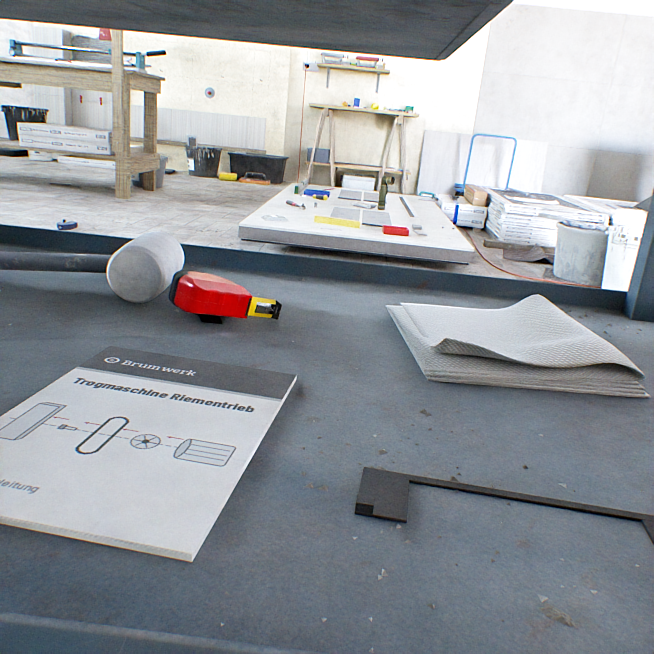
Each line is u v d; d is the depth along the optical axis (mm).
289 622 241
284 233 2845
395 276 762
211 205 4256
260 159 5963
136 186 4823
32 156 5982
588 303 756
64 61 4134
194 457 340
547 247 3695
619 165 6113
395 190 6336
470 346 483
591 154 6098
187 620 237
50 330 514
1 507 284
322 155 5874
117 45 3809
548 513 329
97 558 264
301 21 491
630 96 5918
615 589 277
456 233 3197
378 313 653
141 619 235
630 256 2523
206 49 6020
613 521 328
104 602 241
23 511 283
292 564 272
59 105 6112
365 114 6133
